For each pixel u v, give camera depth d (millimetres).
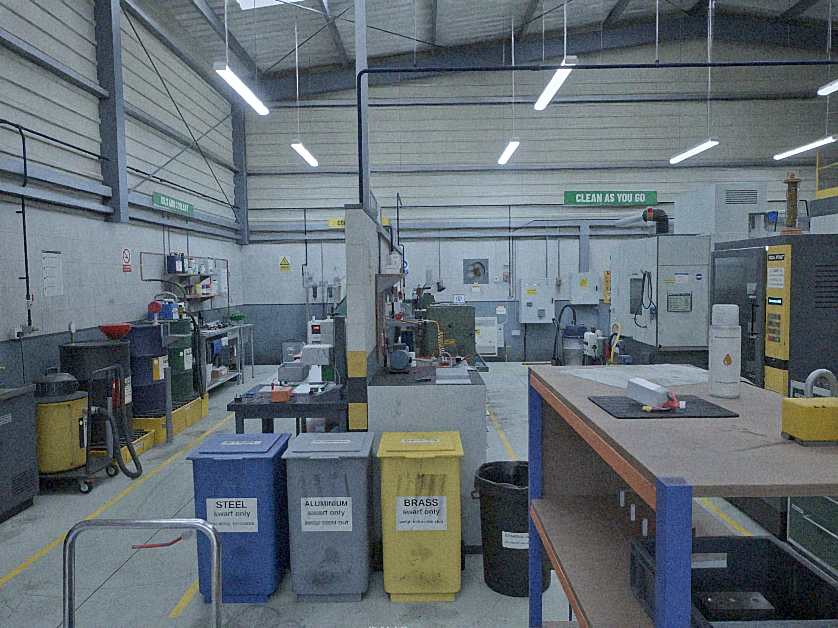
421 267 11307
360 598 3035
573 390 1453
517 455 5477
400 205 11258
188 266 8736
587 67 3771
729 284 4384
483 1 9385
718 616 1108
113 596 3129
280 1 7942
